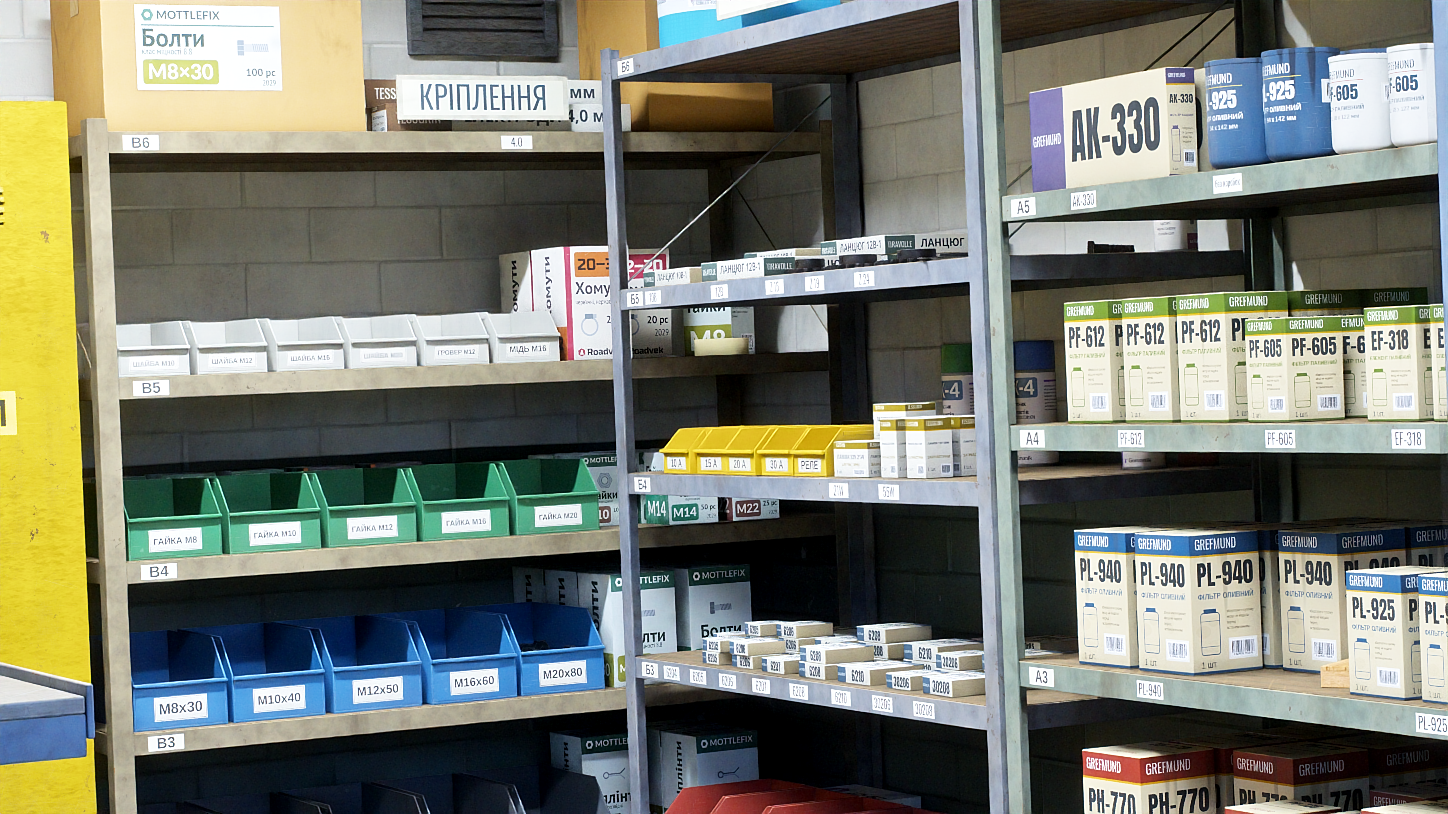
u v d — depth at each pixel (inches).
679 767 222.98
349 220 226.96
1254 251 182.22
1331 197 172.86
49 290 198.29
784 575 236.81
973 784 214.47
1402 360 145.11
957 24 193.91
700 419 240.42
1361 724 147.31
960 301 213.39
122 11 202.08
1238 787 166.42
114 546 200.15
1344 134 148.46
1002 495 173.39
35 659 197.69
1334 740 169.03
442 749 230.03
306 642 210.36
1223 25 186.65
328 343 207.85
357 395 227.13
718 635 212.47
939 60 213.53
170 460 220.50
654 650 219.55
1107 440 164.58
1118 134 164.18
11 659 196.97
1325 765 163.38
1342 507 178.68
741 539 221.74
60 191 198.67
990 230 173.35
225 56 205.08
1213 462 185.51
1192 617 160.65
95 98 203.43
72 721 84.24
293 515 206.85
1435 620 144.01
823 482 191.21
